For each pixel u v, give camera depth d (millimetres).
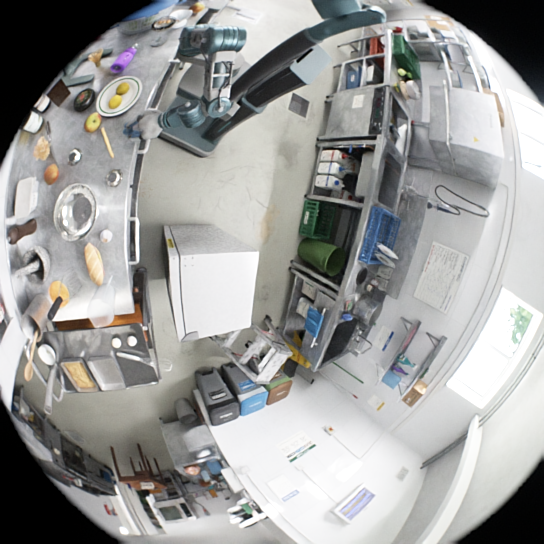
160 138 909
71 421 890
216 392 1884
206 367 2198
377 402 2169
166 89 743
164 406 1984
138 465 1981
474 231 1212
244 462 1441
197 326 940
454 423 1248
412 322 1842
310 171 1934
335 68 1347
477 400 1135
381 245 1736
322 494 1149
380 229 1674
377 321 2206
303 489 1210
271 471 1394
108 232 469
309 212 2002
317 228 2315
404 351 1903
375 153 1264
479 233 1170
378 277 2071
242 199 1643
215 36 136
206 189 1406
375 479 1283
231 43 174
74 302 453
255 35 719
